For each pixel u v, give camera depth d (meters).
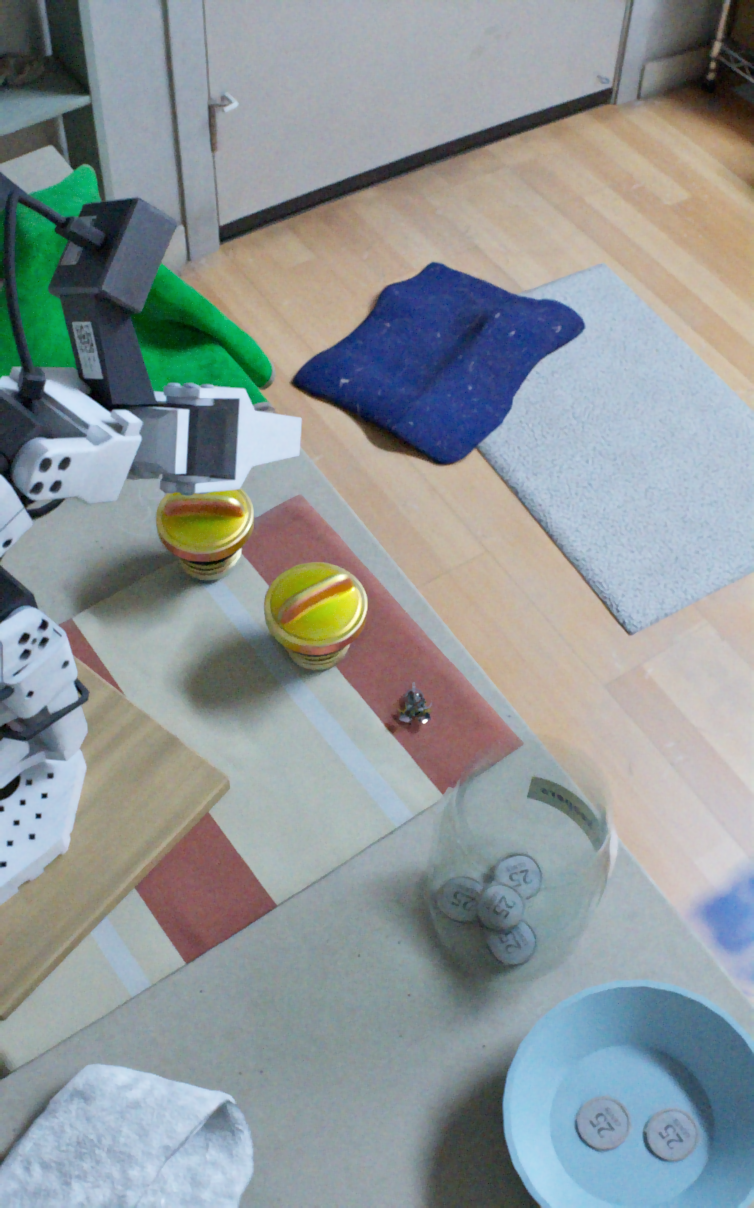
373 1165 0.539
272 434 0.577
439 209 2.355
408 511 1.935
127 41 1.855
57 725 0.583
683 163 2.469
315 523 0.740
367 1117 0.552
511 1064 0.567
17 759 0.584
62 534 0.735
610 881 0.620
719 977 0.591
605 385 2.092
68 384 0.519
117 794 0.625
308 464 0.769
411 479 1.971
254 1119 0.550
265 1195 0.530
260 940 0.599
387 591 0.713
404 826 0.635
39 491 0.473
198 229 2.207
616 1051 0.564
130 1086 0.537
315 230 2.311
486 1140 0.546
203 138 2.067
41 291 0.759
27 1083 0.555
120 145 1.993
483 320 2.095
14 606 0.521
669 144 2.506
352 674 0.682
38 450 0.465
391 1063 0.566
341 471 1.977
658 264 2.282
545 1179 0.517
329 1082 0.561
